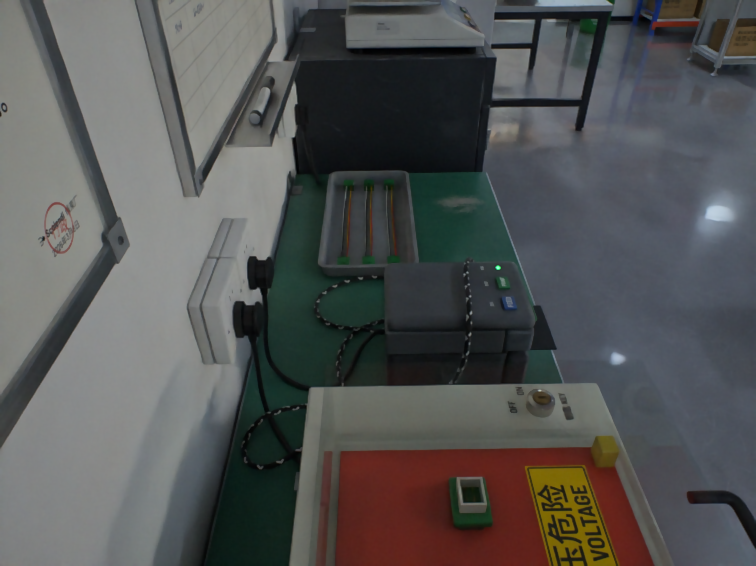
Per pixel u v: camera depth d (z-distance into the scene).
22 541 0.296
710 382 2.023
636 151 3.603
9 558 0.285
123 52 0.424
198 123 0.575
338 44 1.266
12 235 0.277
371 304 0.918
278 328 0.873
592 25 5.959
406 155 1.313
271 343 0.846
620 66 5.054
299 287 0.956
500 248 1.045
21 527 0.295
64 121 0.325
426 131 1.277
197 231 0.596
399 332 0.688
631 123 3.979
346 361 0.815
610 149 3.630
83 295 0.336
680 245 2.733
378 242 1.059
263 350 0.834
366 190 1.202
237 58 0.743
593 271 2.569
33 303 0.294
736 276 2.529
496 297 0.709
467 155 1.315
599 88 4.580
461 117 1.257
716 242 2.752
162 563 0.486
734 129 3.880
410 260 1.007
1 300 0.268
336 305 0.916
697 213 2.975
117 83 0.414
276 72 0.878
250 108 0.753
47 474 0.319
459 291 0.720
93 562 0.369
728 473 1.725
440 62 1.182
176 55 0.513
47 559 0.318
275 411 0.719
